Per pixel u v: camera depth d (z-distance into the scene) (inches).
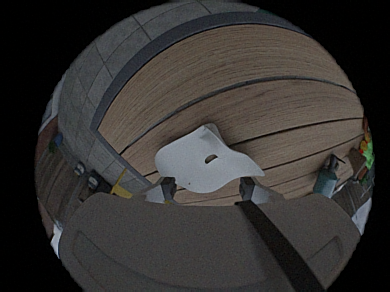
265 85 3.53
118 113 4.71
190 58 2.86
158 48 2.17
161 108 4.89
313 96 2.78
